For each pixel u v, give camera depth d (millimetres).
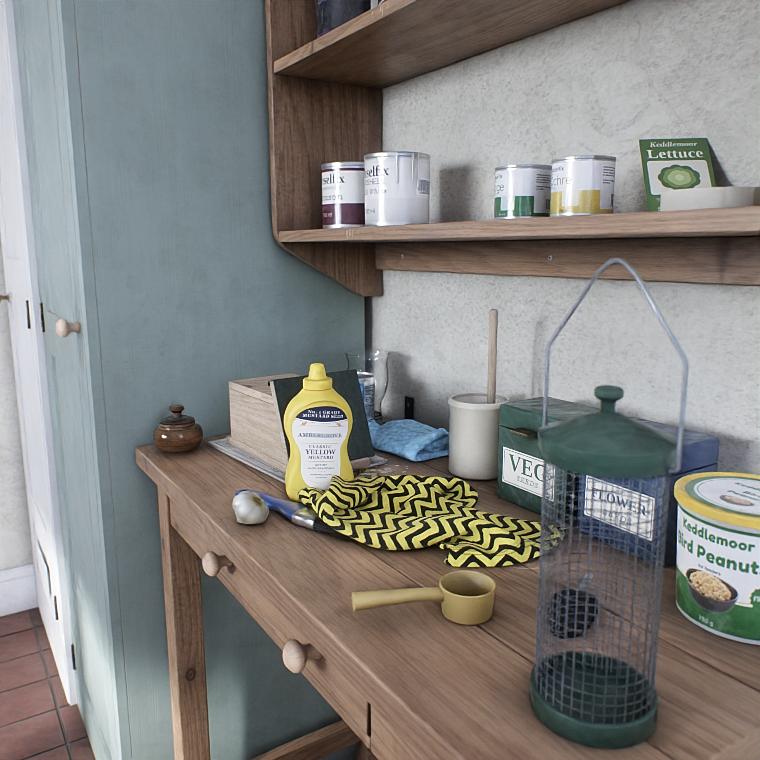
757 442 806
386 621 652
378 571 752
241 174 1283
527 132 1060
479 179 1161
